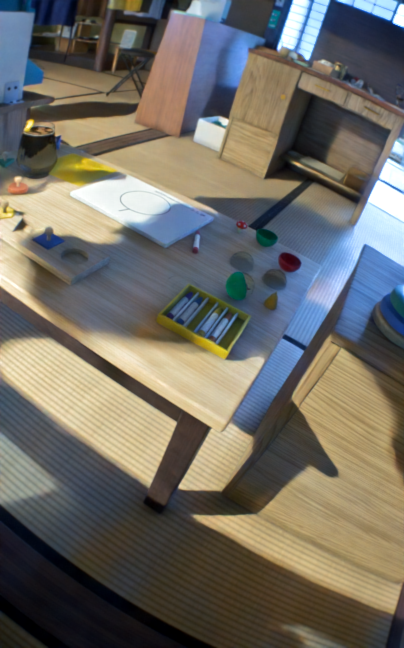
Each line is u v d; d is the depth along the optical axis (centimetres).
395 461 55.0
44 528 67.7
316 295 150.4
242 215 185.1
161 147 230.8
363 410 53.6
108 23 364.0
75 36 430.6
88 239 68.8
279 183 234.4
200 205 89.3
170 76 229.2
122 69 439.5
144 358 52.2
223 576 69.0
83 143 209.4
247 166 233.7
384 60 191.8
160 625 58.8
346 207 238.5
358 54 198.3
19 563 60.5
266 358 58.0
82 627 54.7
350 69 207.1
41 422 84.7
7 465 74.9
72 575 62.3
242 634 59.9
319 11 270.2
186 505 79.2
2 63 81.8
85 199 77.3
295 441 63.5
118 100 304.1
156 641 55.8
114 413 91.6
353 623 63.4
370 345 49.7
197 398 49.6
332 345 51.1
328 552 76.3
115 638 54.6
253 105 208.1
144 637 56.0
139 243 71.6
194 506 79.4
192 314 59.2
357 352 49.6
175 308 58.9
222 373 53.7
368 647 59.2
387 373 48.8
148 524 74.2
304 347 125.8
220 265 72.8
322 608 65.9
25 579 58.6
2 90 88.1
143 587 64.1
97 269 63.1
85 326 53.7
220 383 52.3
